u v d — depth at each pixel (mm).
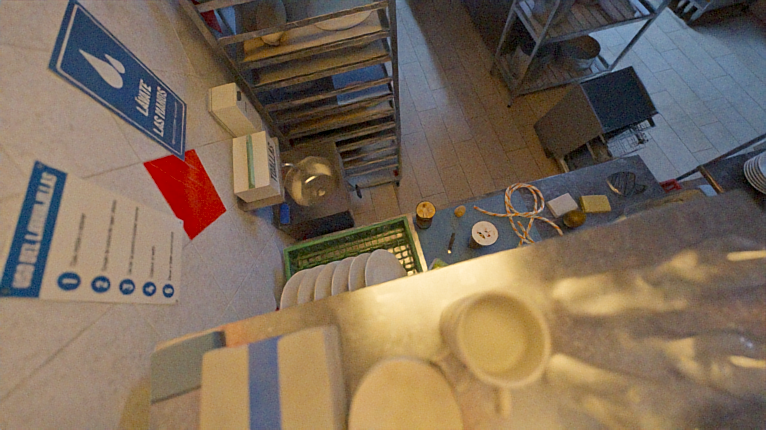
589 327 396
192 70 836
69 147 433
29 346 331
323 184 1373
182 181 668
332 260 1029
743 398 354
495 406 257
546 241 445
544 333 254
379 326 415
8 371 309
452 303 379
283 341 347
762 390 356
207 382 334
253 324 428
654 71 2421
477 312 306
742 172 1475
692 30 2567
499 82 2491
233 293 756
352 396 384
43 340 345
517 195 1138
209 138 834
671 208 451
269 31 899
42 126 403
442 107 2430
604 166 1161
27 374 323
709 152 2102
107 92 521
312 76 1092
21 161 369
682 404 356
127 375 432
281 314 431
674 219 444
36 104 403
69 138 436
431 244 1086
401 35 2802
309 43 1021
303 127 1407
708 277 409
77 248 404
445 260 1059
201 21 805
